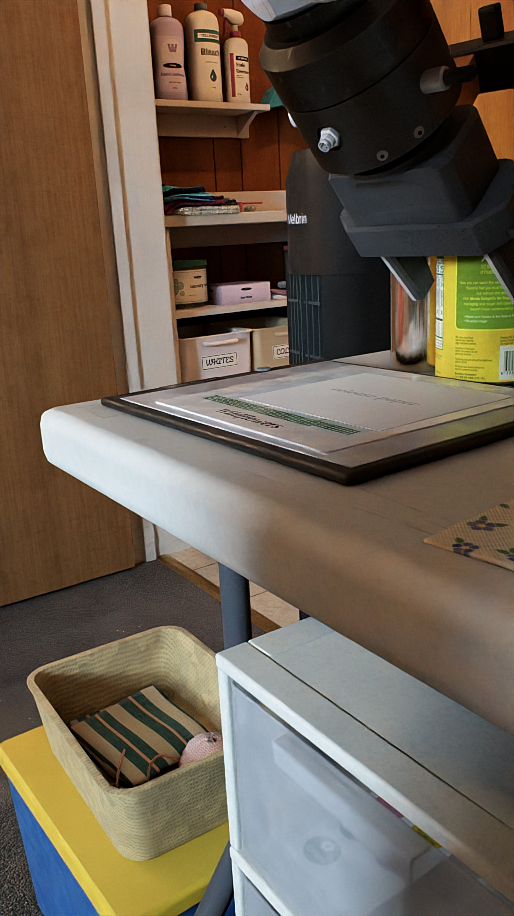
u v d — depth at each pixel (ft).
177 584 6.533
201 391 1.754
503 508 0.994
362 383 1.715
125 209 6.263
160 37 7.120
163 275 6.565
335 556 0.942
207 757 2.594
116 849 2.634
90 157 5.886
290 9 1.186
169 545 7.149
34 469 6.142
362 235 1.629
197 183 7.964
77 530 6.456
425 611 0.823
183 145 7.795
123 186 6.215
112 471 1.467
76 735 3.158
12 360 5.872
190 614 6.006
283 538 1.026
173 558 7.051
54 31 5.562
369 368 1.894
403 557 0.884
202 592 6.363
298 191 2.779
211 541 1.190
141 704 3.313
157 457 1.348
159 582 6.590
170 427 1.523
